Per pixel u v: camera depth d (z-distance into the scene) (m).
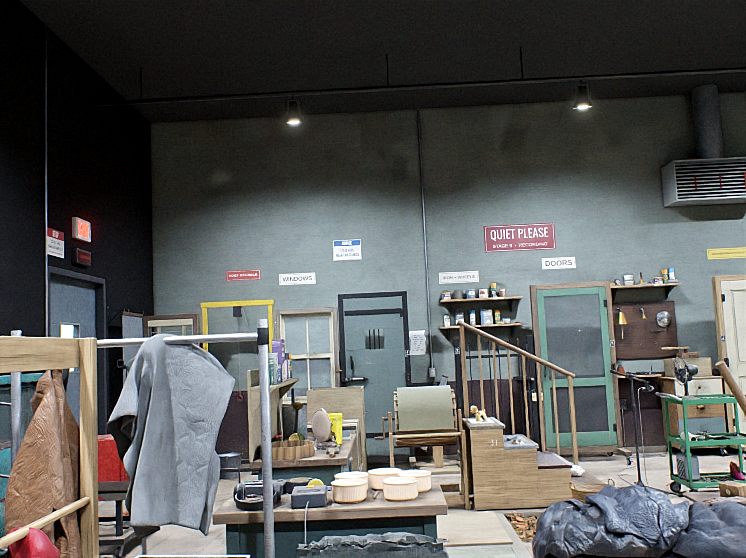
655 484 6.946
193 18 6.538
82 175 7.173
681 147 9.189
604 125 9.240
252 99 8.693
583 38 7.370
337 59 7.613
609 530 2.654
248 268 9.173
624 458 8.504
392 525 2.717
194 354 2.538
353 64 7.767
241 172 9.294
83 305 7.261
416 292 9.093
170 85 8.124
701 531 2.694
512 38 7.289
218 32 6.845
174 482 2.490
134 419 2.497
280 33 6.928
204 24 6.666
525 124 9.265
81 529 2.380
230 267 9.180
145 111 8.941
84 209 7.181
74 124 7.042
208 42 7.054
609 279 9.051
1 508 4.556
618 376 8.698
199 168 9.312
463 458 6.296
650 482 7.051
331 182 9.253
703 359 8.542
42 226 6.281
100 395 7.461
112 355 7.723
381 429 8.444
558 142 9.233
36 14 6.326
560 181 9.184
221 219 9.241
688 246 9.067
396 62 7.767
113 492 2.997
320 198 9.237
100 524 6.327
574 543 2.670
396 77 8.199
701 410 8.364
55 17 6.397
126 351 7.701
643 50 7.752
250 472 8.745
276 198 9.250
